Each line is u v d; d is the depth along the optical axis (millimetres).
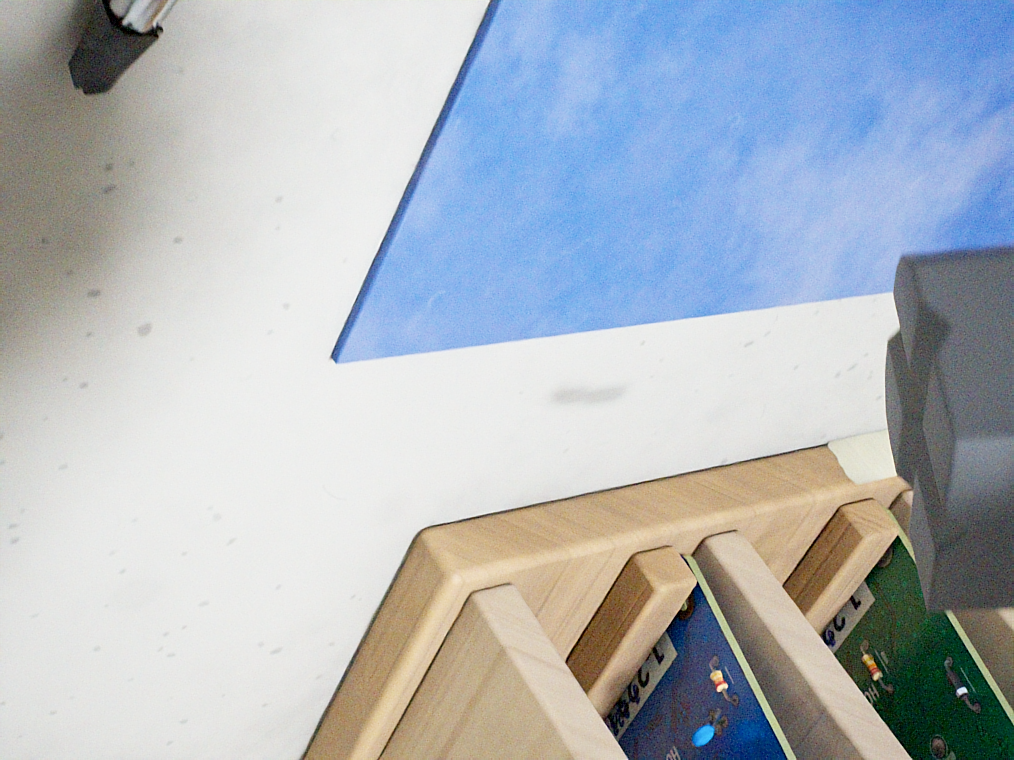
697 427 351
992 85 311
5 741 309
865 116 298
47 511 270
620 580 349
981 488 116
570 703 315
